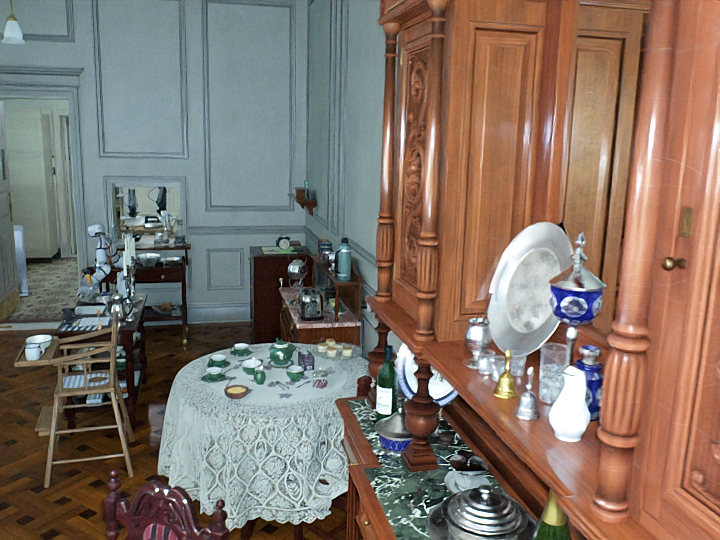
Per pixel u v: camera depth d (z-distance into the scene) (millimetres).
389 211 2407
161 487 1900
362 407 2542
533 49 1886
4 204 7146
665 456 1004
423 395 2045
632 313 1003
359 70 4560
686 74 941
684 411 943
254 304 5772
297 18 6776
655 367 1024
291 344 4086
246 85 6792
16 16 6164
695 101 925
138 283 6618
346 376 3648
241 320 7253
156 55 6528
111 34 6392
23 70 6220
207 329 6931
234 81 6756
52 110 10110
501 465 2002
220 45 6652
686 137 946
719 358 890
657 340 1018
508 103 1895
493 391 1606
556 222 1891
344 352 3620
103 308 4826
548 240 1884
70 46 6327
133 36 6443
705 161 886
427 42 1989
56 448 4224
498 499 1682
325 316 4587
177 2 6475
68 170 10605
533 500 1805
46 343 3884
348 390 3449
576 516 1101
